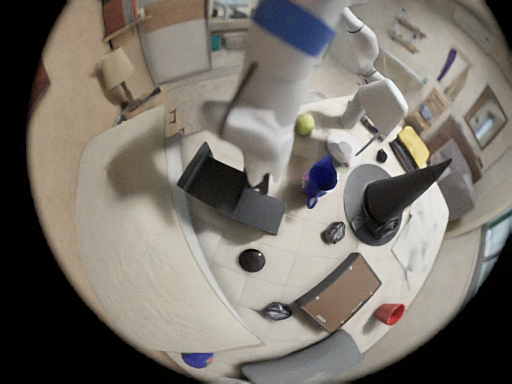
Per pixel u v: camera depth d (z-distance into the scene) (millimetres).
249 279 289
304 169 539
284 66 104
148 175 205
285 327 183
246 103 132
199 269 166
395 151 683
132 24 391
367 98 370
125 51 580
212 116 111
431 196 525
